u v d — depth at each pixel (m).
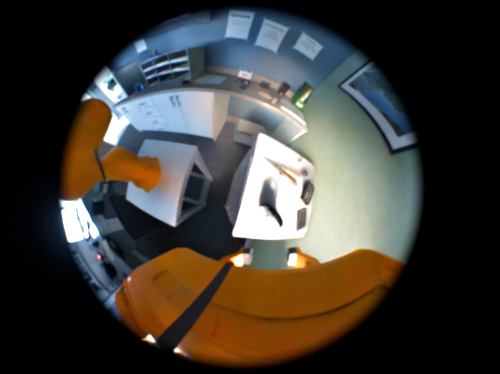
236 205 0.443
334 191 0.293
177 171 0.312
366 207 0.103
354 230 0.130
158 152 0.288
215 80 0.370
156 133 0.969
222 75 0.405
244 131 1.357
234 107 0.994
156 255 0.760
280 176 0.380
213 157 1.215
